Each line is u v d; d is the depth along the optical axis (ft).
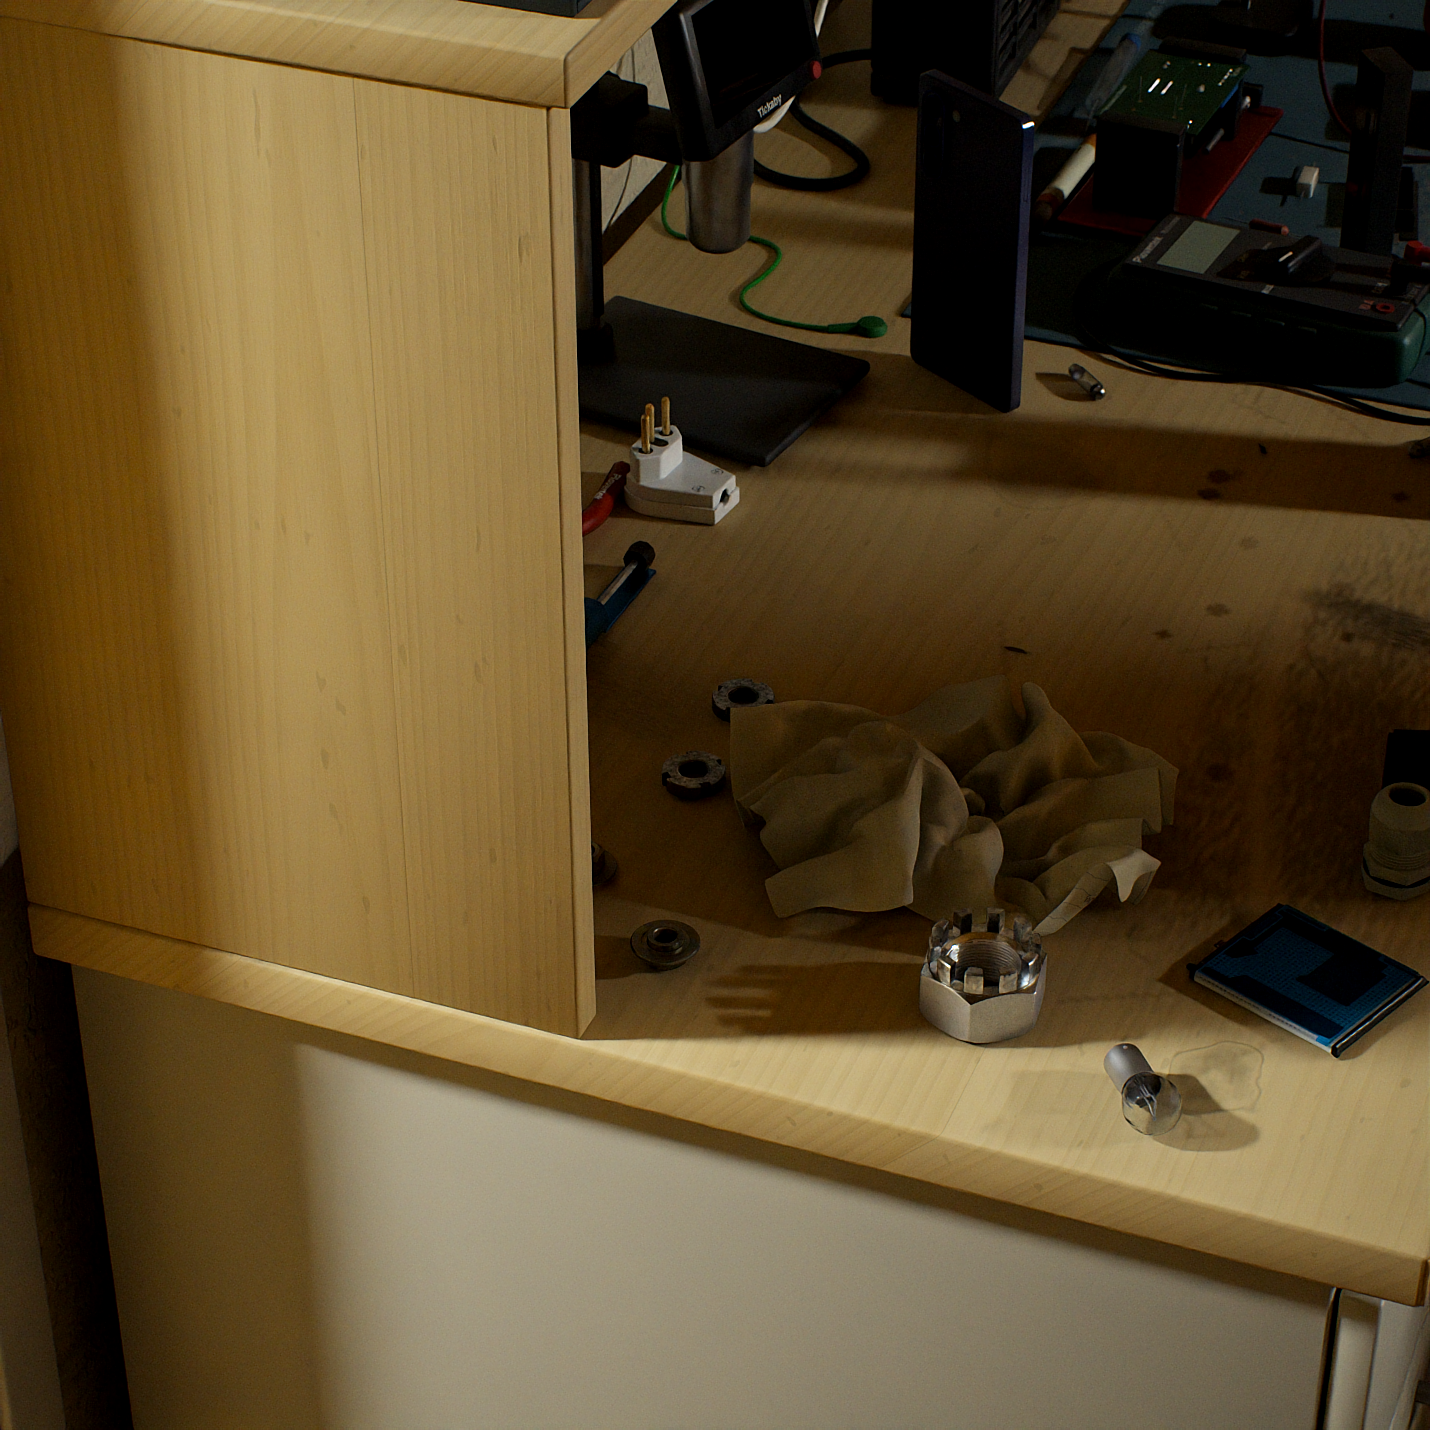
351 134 3.942
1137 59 7.085
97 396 4.284
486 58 3.816
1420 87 6.969
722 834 4.941
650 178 6.718
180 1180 5.075
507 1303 4.958
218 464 4.271
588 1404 5.009
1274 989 4.622
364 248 4.019
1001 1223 4.526
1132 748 4.989
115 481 4.347
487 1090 4.743
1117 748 5.010
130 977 4.812
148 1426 5.412
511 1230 4.874
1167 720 5.169
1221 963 4.667
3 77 4.078
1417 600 5.436
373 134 3.931
